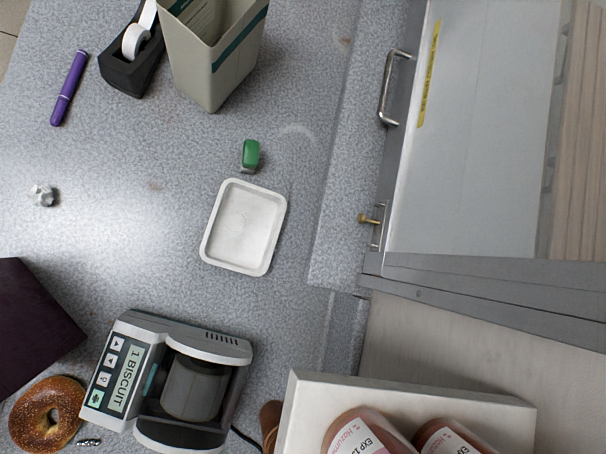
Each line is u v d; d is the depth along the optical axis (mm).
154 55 489
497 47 592
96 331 471
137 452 474
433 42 449
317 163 584
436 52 436
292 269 558
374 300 479
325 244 473
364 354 471
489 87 580
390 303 437
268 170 559
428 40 464
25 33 473
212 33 521
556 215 1337
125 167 497
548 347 232
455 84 560
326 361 542
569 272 207
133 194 497
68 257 468
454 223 538
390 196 455
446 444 172
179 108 525
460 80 563
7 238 450
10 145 458
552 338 201
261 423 496
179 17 408
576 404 208
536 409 217
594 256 1381
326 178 486
